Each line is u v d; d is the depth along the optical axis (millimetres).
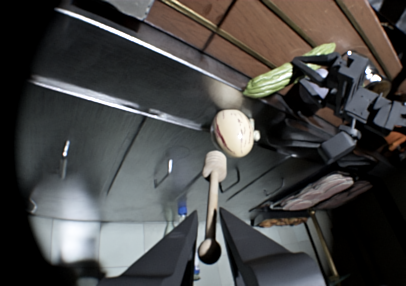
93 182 434
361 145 787
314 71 295
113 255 620
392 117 263
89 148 345
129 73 263
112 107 290
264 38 352
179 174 497
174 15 285
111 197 527
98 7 236
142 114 327
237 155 322
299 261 61
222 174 173
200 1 279
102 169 405
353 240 1715
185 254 85
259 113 397
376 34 395
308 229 1407
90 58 231
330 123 638
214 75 306
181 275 76
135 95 294
